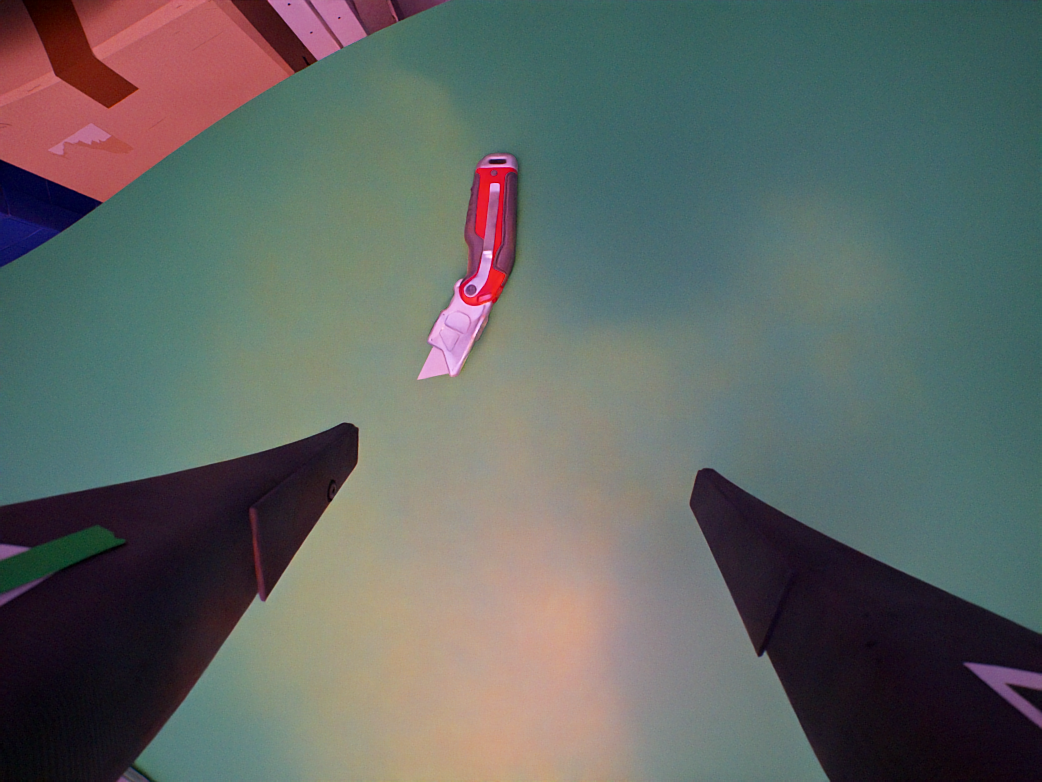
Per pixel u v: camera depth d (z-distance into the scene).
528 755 0.349
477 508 0.362
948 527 0.316
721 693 0.334
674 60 0.357
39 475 0.423
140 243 0.414
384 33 0.390
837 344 0.335
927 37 0.331
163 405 0.401
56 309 0.428
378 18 0.697
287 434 0.383
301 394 0.382
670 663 0.340
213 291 0.398
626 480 0.351
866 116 0.336
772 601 0.078
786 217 0.343
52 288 0.431
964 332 0.320
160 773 0.391
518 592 0.356
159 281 0.408
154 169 0.417
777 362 0.341
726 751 0.330
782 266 0.342
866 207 0.334
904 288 0.329
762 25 0.349
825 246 0.338
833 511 0.330
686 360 0.349
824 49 0.341
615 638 0.346
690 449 0.346
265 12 0.520
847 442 0.331
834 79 0.340
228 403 0.391
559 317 0.361
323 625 0.374
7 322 0.438
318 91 0.395
